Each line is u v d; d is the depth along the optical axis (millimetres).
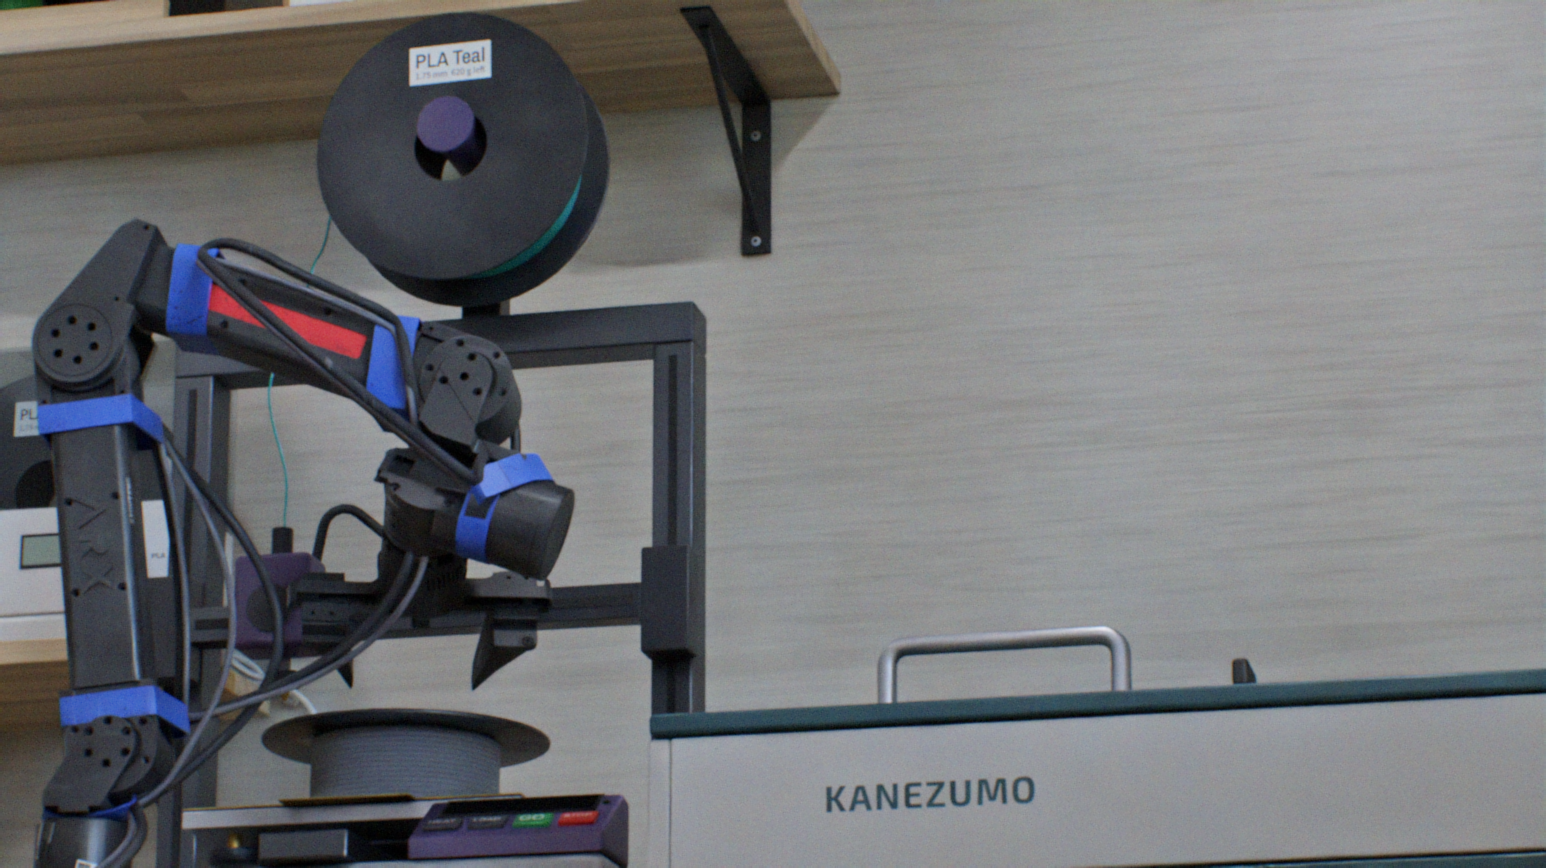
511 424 2742
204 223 3533
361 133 3024
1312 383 3275
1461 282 3269
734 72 3373
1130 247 3340
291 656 2963
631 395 3403
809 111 3435
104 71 3382
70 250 3556
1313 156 3325
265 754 3390
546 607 2794
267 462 3460
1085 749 2454
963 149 3395
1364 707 2424
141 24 3325
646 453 3386
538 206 2977
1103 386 3313
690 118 3458
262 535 3443
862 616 3307
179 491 3063
